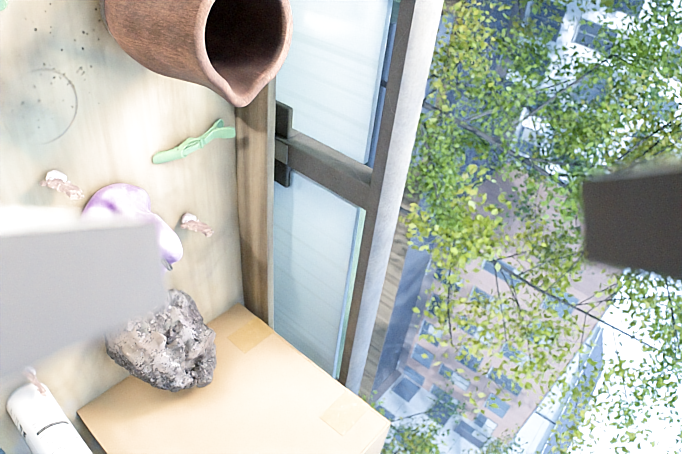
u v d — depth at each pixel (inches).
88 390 24.78
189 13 12.64
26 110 15.37
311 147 25.57
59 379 22.57
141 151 20.80
